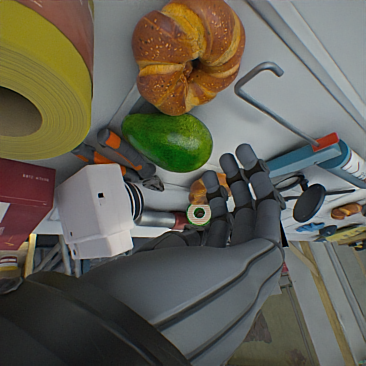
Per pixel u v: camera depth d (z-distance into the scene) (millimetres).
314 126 369
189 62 212
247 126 340
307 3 199
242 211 141
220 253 59
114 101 259
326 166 397
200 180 429
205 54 188
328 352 2693
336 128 385
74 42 115
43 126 124
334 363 2648
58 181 384
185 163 264
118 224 294
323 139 359
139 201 354
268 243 88
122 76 232
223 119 317
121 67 224
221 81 221
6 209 304
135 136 256
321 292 2604
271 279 77
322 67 260
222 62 200
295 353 6290
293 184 562
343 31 229
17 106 137
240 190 150
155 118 256
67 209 337
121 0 175
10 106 135
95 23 186
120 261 53
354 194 756
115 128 293
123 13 183
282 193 626
